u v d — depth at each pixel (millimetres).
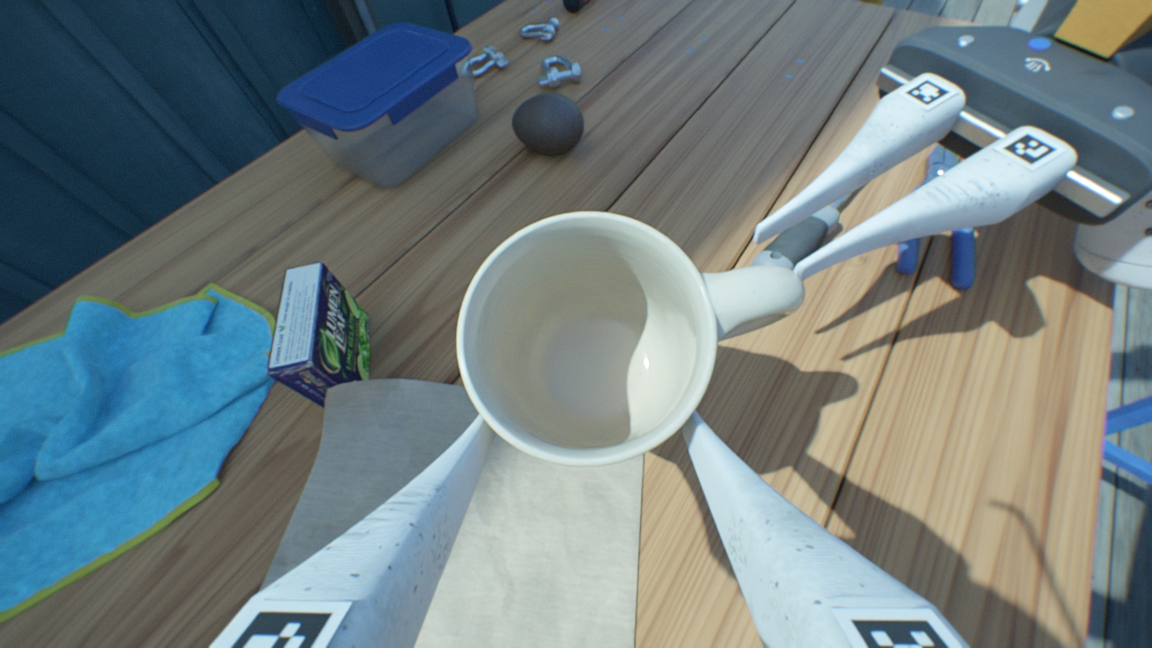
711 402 303
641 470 279
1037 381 296
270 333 345
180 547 273
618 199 421
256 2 1115
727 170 431
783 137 453
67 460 283
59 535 275
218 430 304
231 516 282
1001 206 174
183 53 1046
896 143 191
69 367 346
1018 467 267
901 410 291
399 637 80
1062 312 323
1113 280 294
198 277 398
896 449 278
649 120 483
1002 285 339
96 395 310
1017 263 349
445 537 106
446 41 442
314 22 1227
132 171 1068
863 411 293
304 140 505
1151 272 273
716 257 372
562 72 519
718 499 117
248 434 312
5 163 897
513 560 257
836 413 293
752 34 571
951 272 349
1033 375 298
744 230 387
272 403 324
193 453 298
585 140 471
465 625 241
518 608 244
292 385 270
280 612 70
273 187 462
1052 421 281
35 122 905
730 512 107
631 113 492
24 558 265
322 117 381
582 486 277
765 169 428
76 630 252
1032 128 173
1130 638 794
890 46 535
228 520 280
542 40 604
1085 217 178
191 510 285
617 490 274
